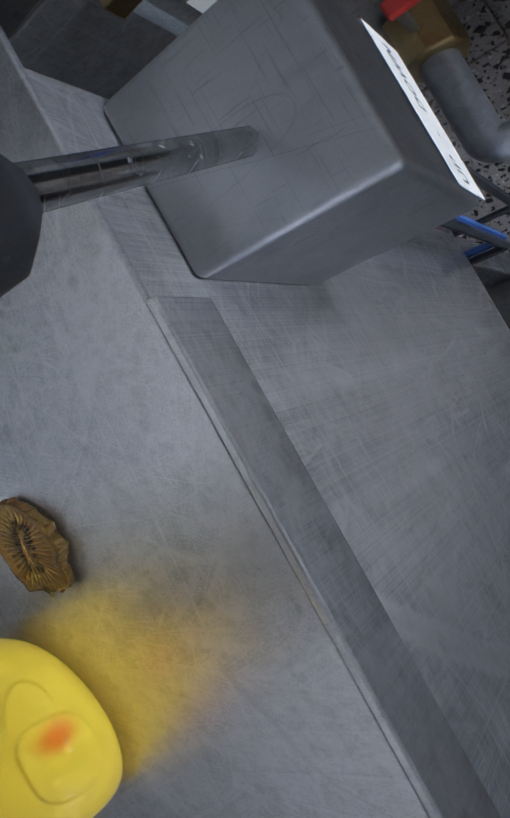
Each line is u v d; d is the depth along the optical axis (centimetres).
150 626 18.7
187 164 12.7
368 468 21.1
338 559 16.2
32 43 53.6
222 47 16.0
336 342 23.8
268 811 17.8
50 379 18.4
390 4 58.4
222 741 18.2
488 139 63.5
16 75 16.1
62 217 16.5
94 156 10.1
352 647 15.0
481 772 17.8
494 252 49.8
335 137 14.9
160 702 19.3
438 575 21.3
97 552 19.2
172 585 17.7
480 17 76.7
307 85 15.0
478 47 77.6
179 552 17.2
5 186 6.9
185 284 17.9
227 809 18.8
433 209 18.8
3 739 18.6
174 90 17.0
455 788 15.5
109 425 17.5
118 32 55.6
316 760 16.3
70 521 19.5
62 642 21.5
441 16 62.5
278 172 16.0
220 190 17.0
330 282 26.1
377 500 20.5
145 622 18.7
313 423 19.7
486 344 41.2
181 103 17.0
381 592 18.2
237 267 18.3
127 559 18.5
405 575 19.7
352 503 19.3
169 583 17.7
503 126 63.3
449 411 29.8
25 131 16.4
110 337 16.6
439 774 15.2
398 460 23.1
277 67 15.3
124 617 19.2
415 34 63.3
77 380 17.7
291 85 15.2
